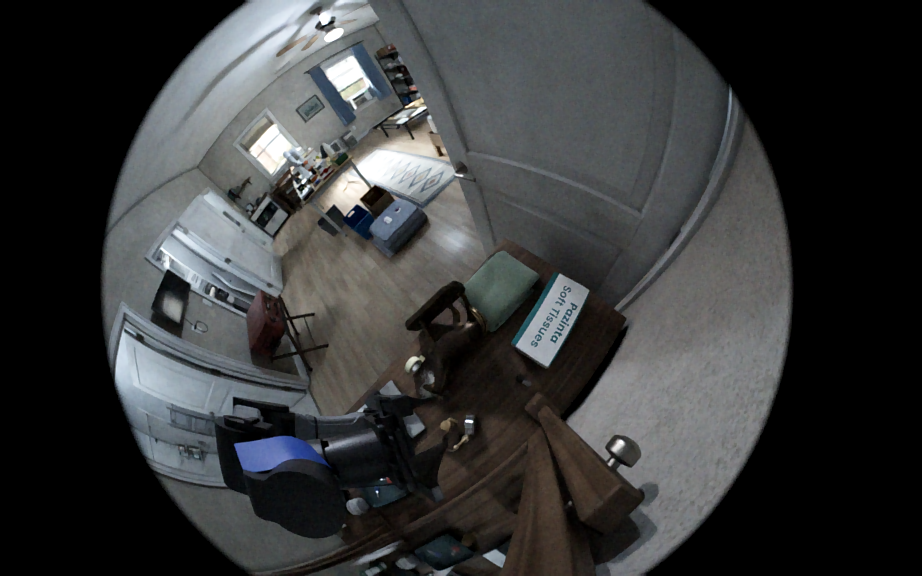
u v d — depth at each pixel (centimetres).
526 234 95.4
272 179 335.8
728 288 8.7
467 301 58.7
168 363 48.8
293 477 7.1
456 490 43.6
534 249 100.8
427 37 32.4
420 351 65.9
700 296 15.4
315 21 76.3
